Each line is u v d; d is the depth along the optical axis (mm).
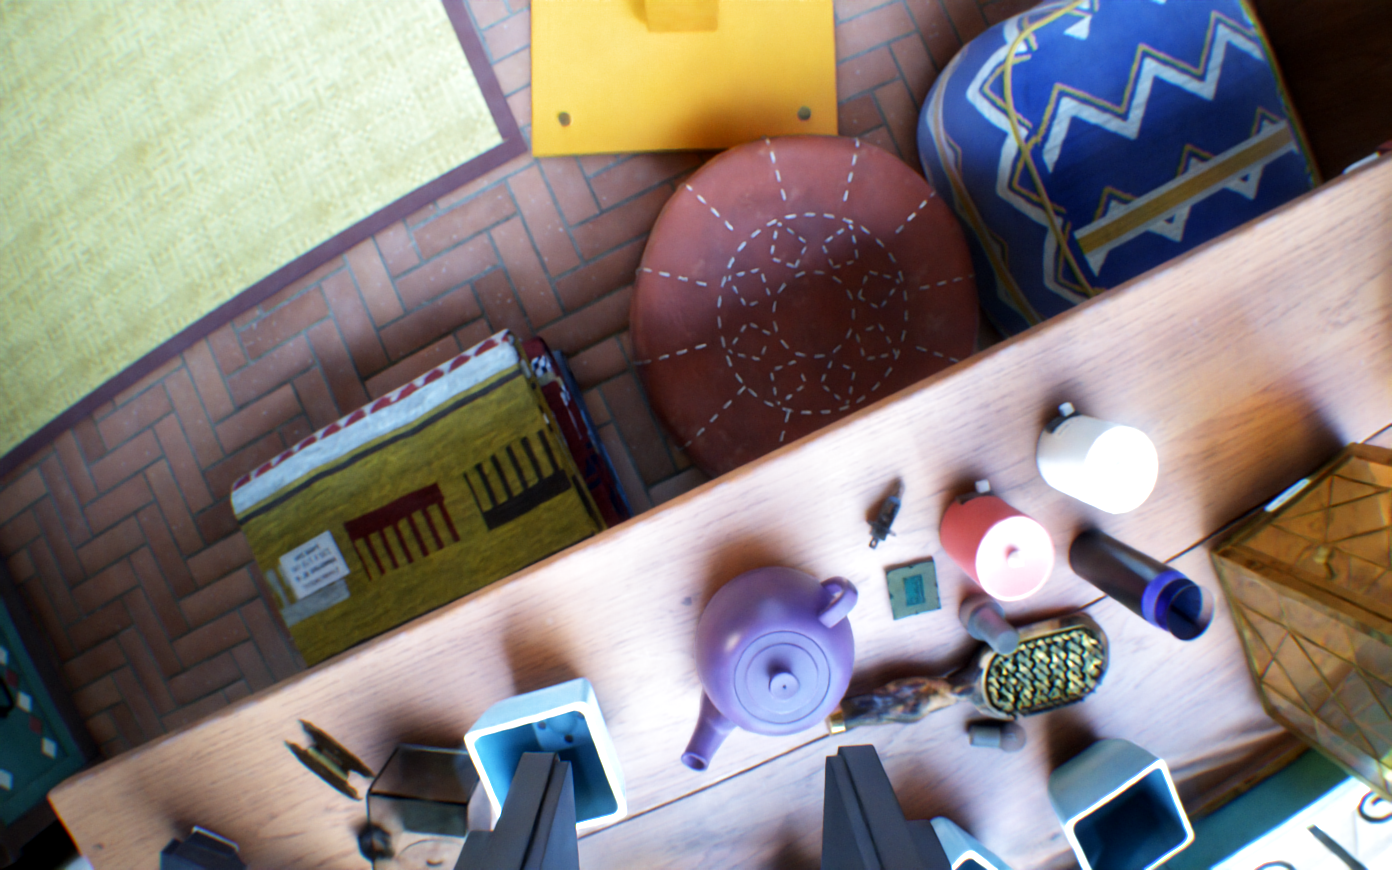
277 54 1170
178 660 1314
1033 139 891
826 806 123
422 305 1234
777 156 923
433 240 1219
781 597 535
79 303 1222
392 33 1169
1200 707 631
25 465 1266
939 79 1047
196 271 1217
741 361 947
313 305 1232
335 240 1212
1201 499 606
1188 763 638
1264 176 883
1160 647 623
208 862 615
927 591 610
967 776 637
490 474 942
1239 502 607
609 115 1183
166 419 1255
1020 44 878
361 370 1245
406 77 1179
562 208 1214
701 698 588
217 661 1312
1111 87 871
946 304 941
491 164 1198
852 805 108
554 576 613
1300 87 1148
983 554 526
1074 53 868
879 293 935
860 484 604
